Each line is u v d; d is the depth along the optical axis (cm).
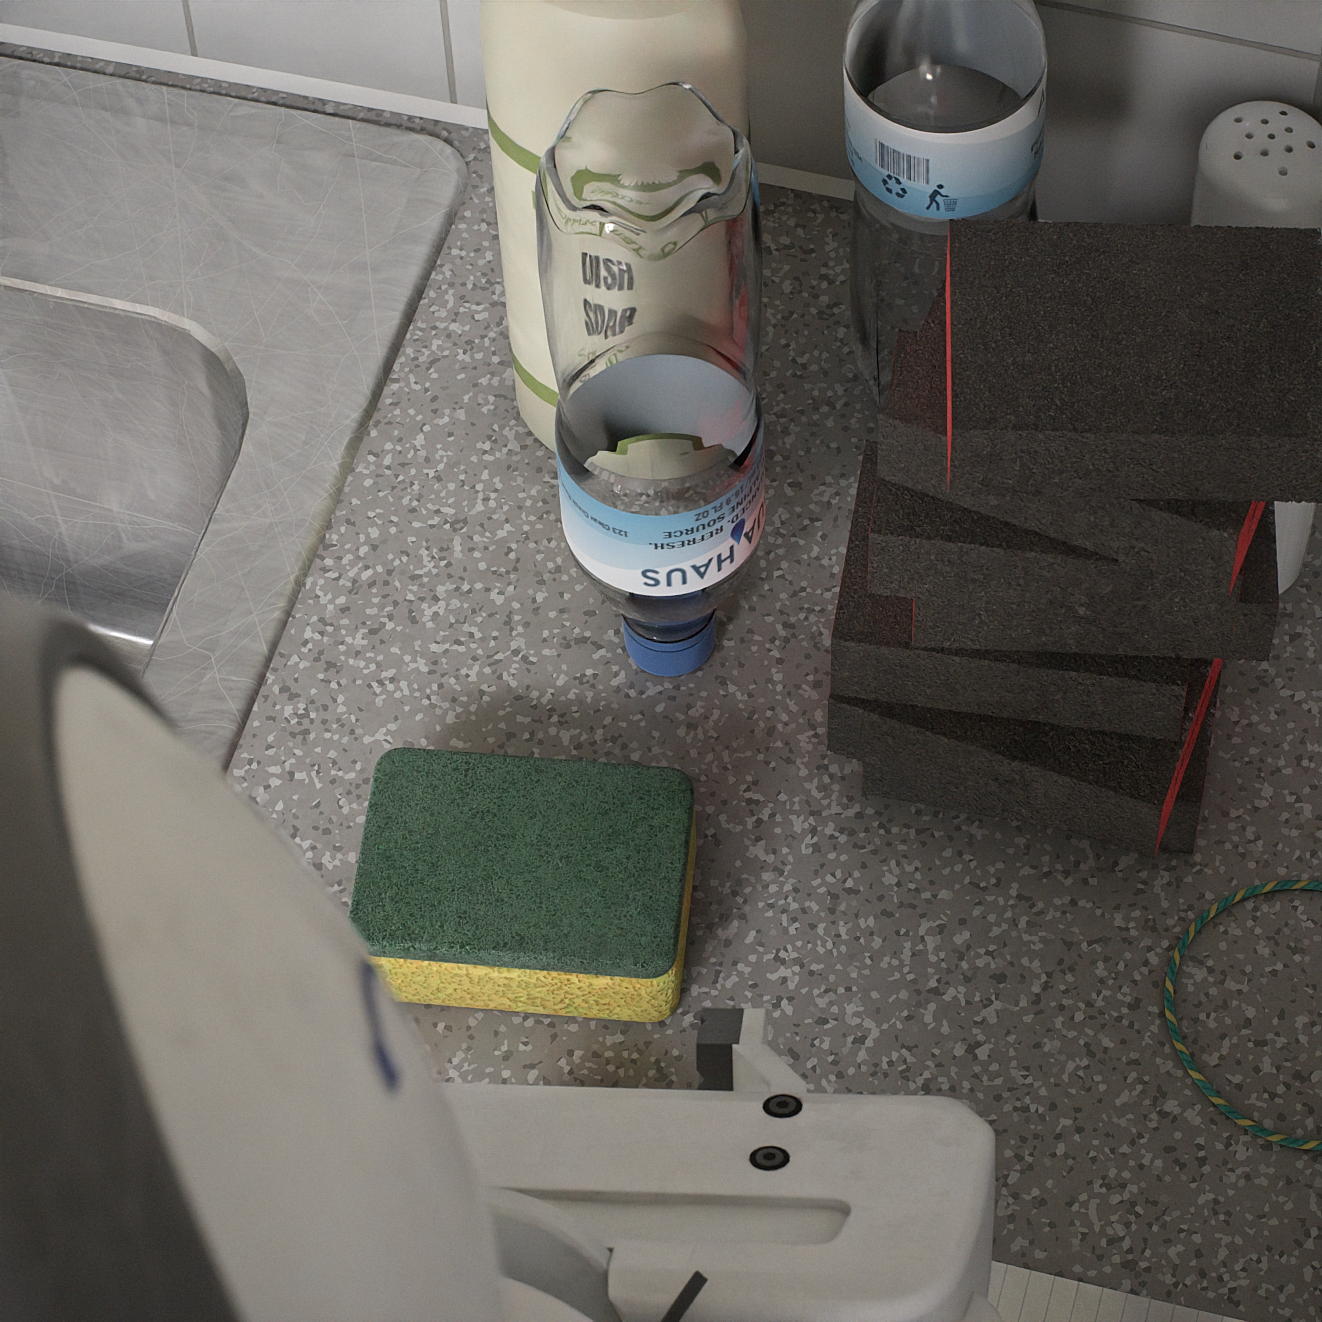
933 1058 92.9
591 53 90.6
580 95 91.8
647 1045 93.5
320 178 112.7
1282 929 94.8
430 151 113.0
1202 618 88.0
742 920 95.7
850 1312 60.6
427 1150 19.8
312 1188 18.2
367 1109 19.2
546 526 104.1
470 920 92.3
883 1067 92.8
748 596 102.3
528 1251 61.7
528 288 99.8
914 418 86.4
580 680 100.7
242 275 110.3
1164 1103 91.7
